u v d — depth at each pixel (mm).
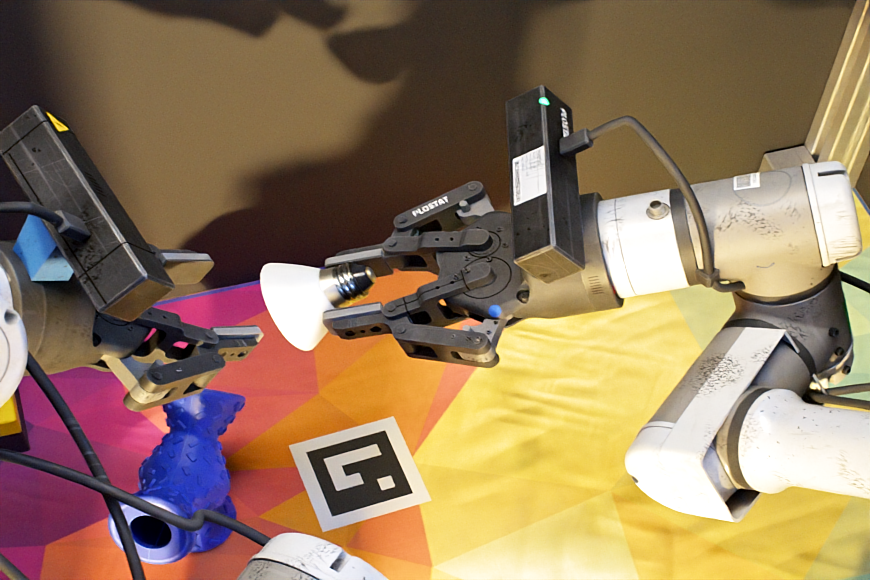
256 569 622
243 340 824
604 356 1201
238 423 1154
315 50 1026
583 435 1155
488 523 1105
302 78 1046
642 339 1212
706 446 784
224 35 988
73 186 689
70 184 690
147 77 1000
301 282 881
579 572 1082
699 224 799
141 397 748
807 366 847
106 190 704
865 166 1291
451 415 1163
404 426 1156
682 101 1200
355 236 1228
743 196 813
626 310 1230
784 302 839
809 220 800
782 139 1290
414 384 1181
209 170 1102
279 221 1181
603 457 1143
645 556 1091
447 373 1188
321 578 608
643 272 828
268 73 1032
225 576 1073
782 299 837
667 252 820
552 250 753
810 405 789
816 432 764
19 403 1144
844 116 1220
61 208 689
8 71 957
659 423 814
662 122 1217
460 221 913
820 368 863
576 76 1134
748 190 815
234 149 1090
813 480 769
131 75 994
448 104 1118
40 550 1082
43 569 1073
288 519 1103
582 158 1228
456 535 1098
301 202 1168
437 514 1109
